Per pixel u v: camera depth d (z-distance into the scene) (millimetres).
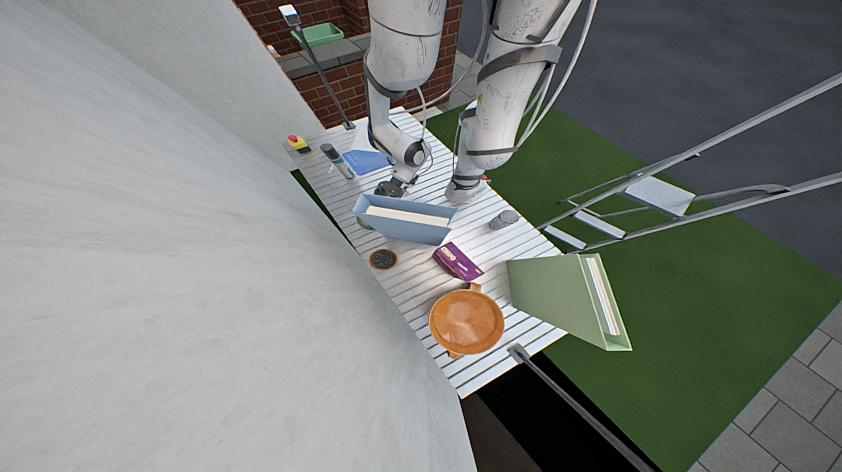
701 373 1150
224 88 969
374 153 810
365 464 303
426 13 198
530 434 1038
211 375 236
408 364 689
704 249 1439
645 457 1010
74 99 390
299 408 288
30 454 130
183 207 404
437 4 196
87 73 485
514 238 681
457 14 1301
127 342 202
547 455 1008
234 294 345
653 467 996
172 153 516
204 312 283
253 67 953
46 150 279
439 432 526
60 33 522
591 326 315
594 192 1612
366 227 666
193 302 282
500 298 605
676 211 848
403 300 599
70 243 225
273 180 1080
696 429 1055
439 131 1843
